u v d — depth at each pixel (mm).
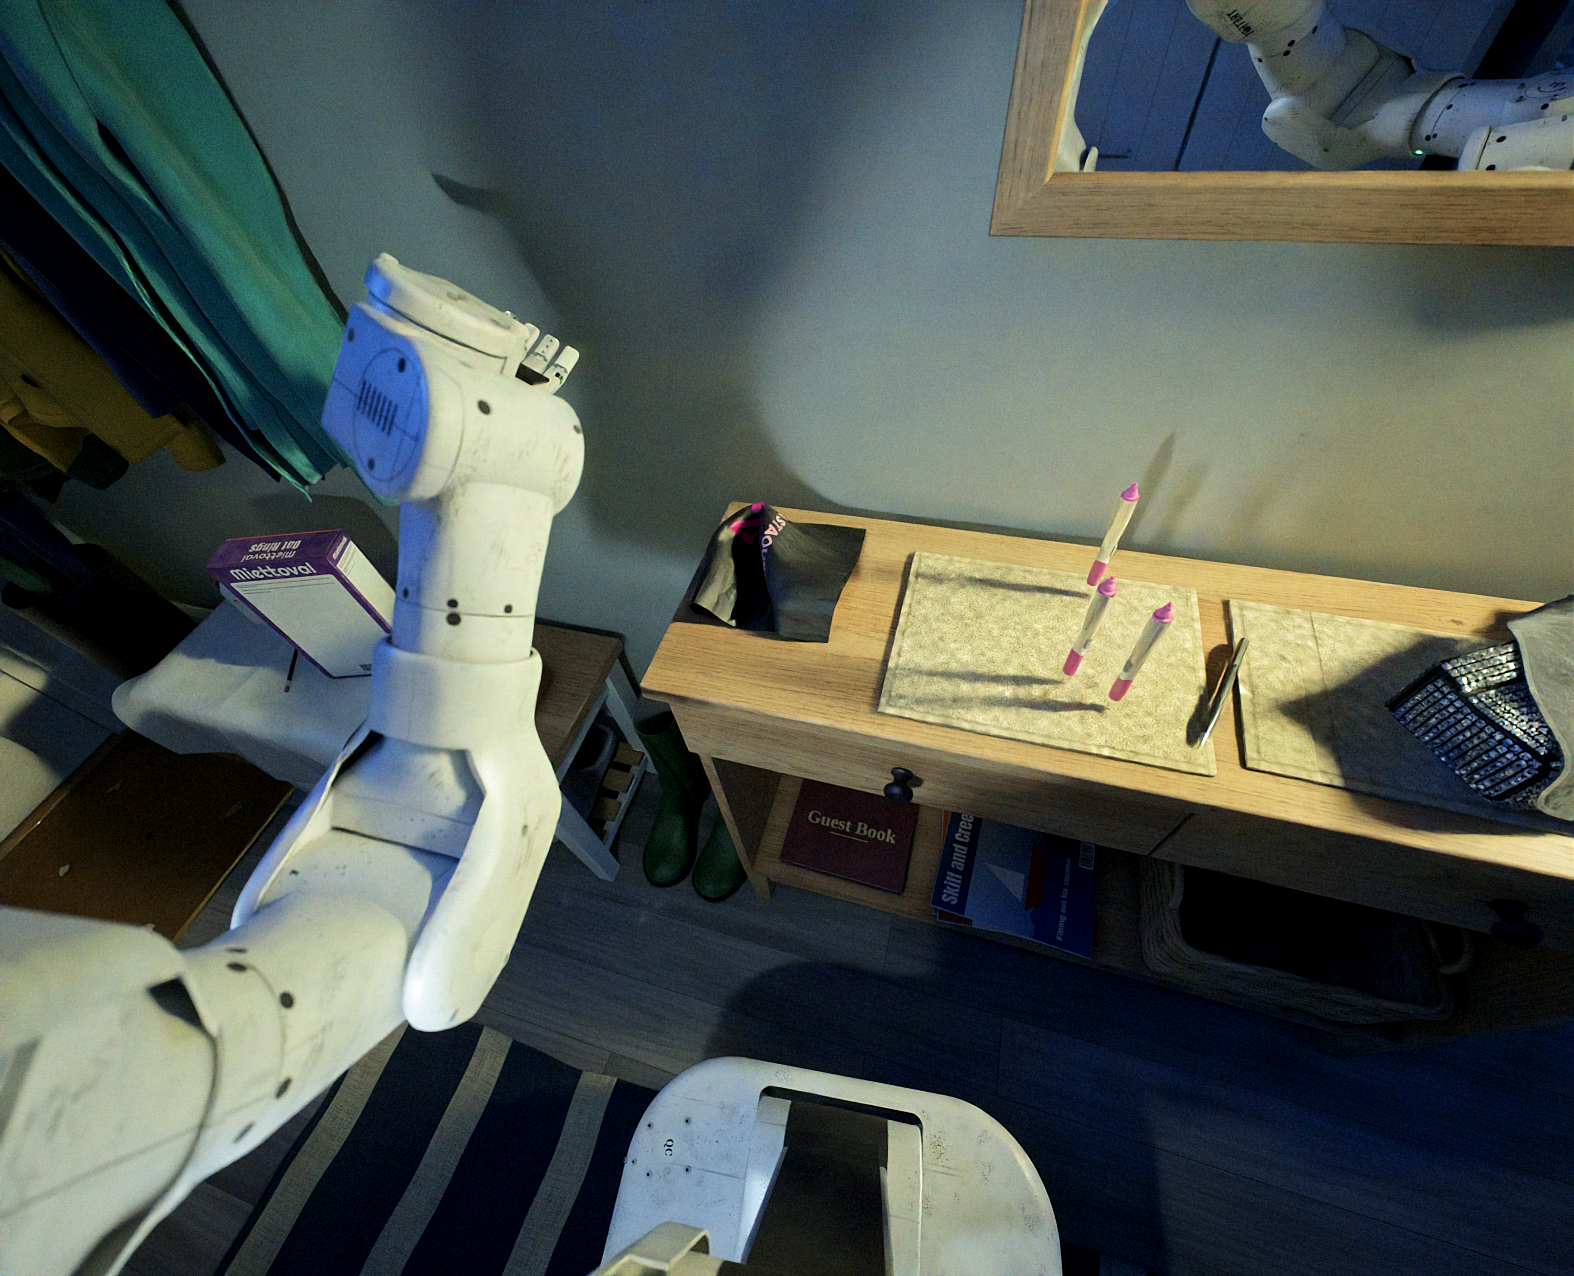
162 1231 1080
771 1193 553
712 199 577
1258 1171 1007
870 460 749
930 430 696
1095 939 1054
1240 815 538
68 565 1358
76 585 1514
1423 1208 967
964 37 449
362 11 539
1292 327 529
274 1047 254
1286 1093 1062
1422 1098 1044
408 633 353
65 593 1462
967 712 606
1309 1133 1030
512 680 372
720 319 664
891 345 635
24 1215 173
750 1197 693
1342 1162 1005
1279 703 584
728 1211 741
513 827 372
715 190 570
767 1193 565
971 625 668
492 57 539
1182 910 1052
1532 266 459
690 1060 1163
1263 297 519
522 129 576
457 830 365
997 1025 1155
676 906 1331
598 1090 1143
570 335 730
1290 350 542
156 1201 222
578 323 715
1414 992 890
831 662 660
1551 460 552
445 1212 1059
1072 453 671
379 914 332
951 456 714
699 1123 793
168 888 1447
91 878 1479
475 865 350
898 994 1199
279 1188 1098
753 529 745
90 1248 197
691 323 677
